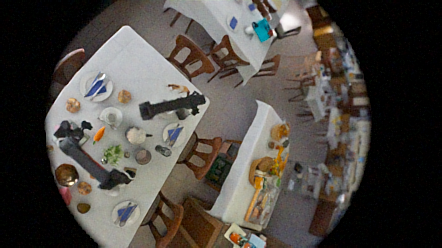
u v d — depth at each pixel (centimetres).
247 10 175.3
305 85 327.7
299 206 458.4
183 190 205.1
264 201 188.5
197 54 131.3
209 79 223.6
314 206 569.8
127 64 97.5
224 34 157.6
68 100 75.5
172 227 116.3
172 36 194.1
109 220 89.1
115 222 89.7
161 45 185.4
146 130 105.8
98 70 86.8
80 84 79.4
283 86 373.3
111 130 92.2
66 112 76.4
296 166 365.2
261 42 191.0
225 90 251.8
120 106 95.5
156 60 109.6
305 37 496.2
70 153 52.0
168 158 115.7
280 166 207.8
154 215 136.5
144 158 103.7
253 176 165.3
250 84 291.7
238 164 179.1
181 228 170.0
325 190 405.0
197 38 218.0
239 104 272.6
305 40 493.4
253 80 297.5
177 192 199.7
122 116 96.3
